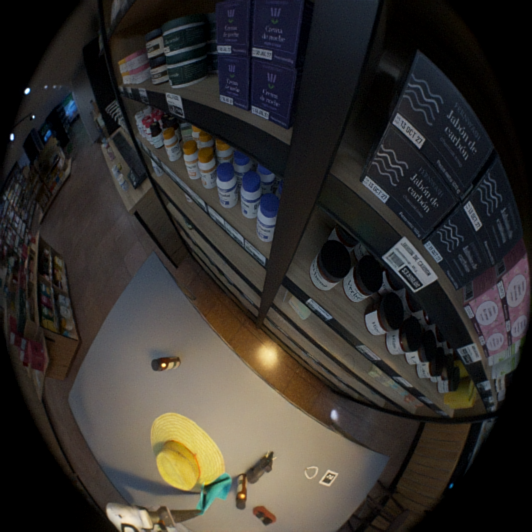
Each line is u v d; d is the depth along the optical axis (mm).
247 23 98
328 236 407
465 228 73
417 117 71
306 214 176
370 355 304
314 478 401
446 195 80
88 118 2007
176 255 1484
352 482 358
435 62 91
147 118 470
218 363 625
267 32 99
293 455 466
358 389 651
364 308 336
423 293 128
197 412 521
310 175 141
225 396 569
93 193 1922
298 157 137
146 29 284
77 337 937
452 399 163
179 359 598
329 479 390
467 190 61
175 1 203
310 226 414
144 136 546
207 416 521
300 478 406
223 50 134
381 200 139
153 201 973
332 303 338
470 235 69
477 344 70
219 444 470
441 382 214
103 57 572
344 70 68
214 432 493
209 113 194
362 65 59
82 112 1726
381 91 229
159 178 769
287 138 162
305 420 543
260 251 374
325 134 107
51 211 1662
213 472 385
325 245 305
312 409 1147
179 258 1548
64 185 2024
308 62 78
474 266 72
